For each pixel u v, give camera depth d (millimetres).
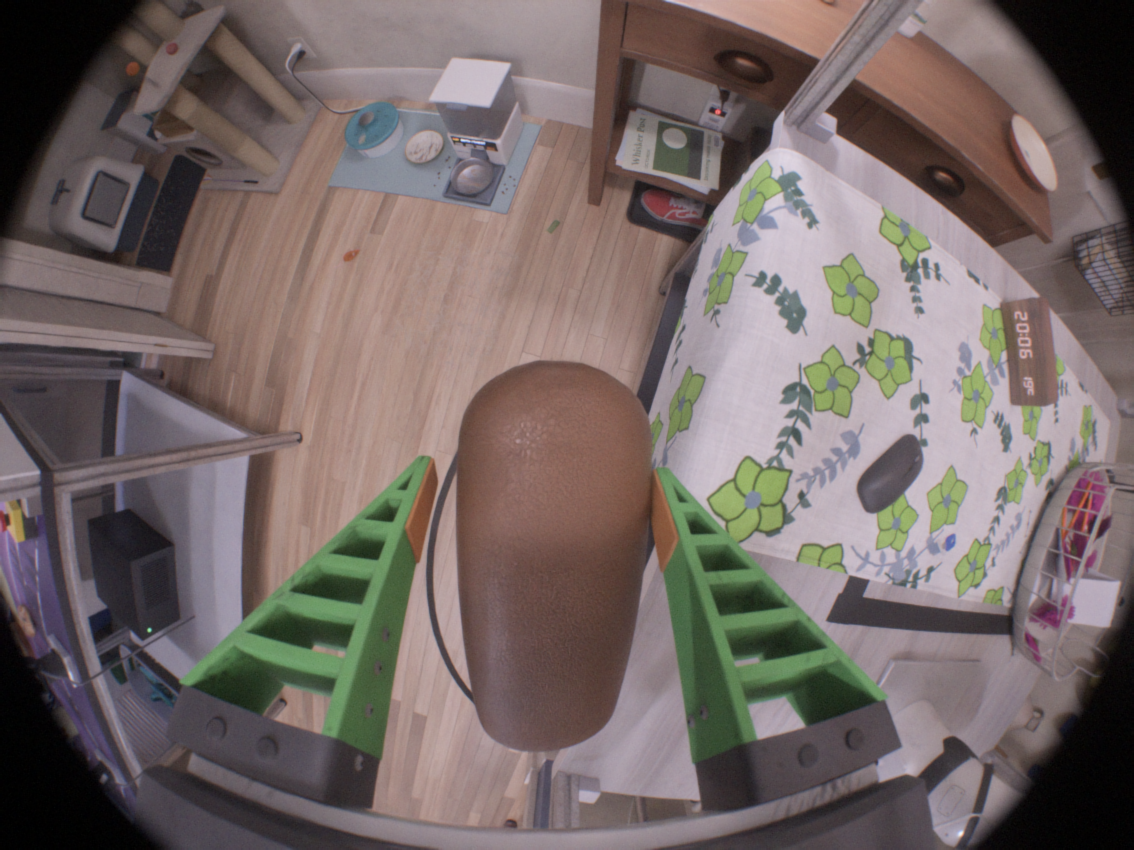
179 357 1207
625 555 114
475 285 1176
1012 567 376
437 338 1186
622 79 758
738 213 415
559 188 1156
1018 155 325
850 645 386
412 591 1229
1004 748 610
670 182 947
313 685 67
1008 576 377
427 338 1186
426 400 1196
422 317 1183
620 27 452
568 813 337
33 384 682
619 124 940
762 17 357
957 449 370
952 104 352
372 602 73
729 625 76
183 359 1207
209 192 1169
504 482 101
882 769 335
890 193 357
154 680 1091
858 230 360
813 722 71
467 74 820
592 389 105
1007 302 341
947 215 355
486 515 103
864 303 365
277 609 68
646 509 117
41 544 311
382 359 1192
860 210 359
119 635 979
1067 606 249
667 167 927
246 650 58
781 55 401
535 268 1171
